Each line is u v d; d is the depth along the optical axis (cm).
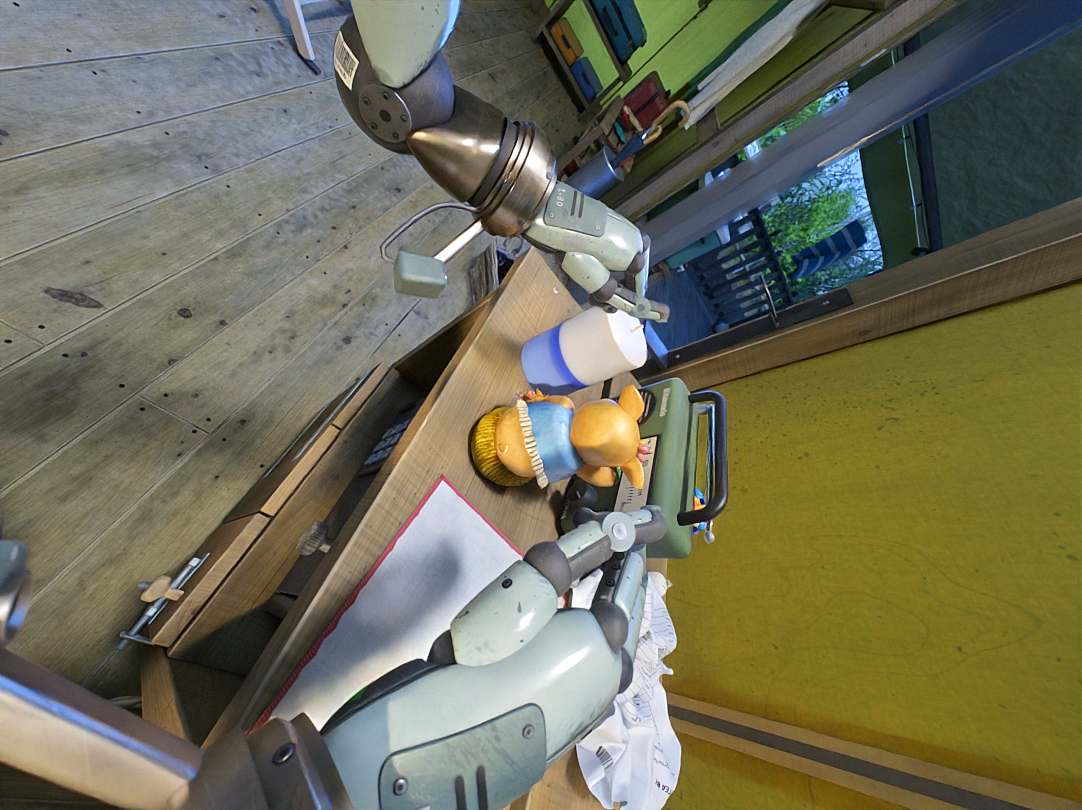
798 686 39.9
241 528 48.4
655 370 75.6
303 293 98.4
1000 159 274.3
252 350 86.0
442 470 27.7
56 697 6.0
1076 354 42.4
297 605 20.6
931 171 314.6
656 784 32.9
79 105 75.1
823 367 62.3
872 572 41.9
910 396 50.8
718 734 41.3
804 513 50.2
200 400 76.6
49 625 56.3
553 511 35.9
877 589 40.7
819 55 161.6
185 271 81.0
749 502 56.0
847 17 168.8
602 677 10.4
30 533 57.2
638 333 35.3
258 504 52.7
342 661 19.7
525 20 275.9
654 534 13.6
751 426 64.2
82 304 67.9
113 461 65.5
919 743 32.6
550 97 271.5
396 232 18.7
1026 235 44.5
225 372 81.1
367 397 63.8
